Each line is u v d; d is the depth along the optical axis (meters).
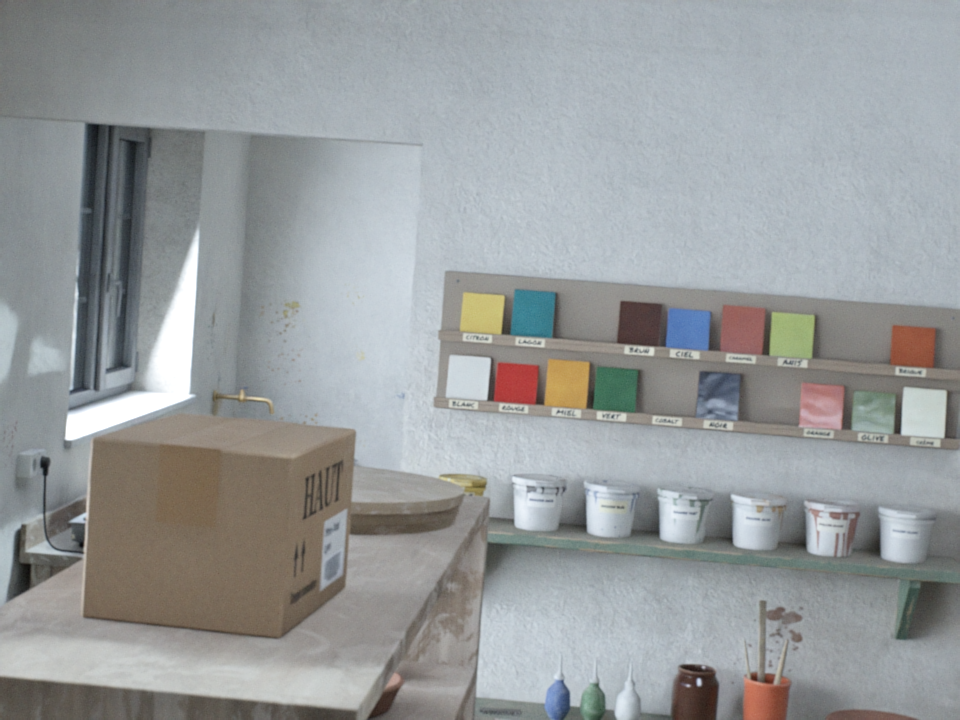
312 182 8.435
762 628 4.198
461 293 4.256
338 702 1.306
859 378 4.182
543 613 4.299
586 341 4.190
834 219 4.182
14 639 1.422
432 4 4.238
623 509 4.122
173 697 1.304
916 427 4.150
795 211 4.189
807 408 4.177
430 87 4.250
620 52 4.204
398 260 8.420
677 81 4.196
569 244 4.242
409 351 4.291
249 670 1.379
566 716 4.203
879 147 4.163
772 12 4.167
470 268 4.266
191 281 7.640
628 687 4.155
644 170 4.215
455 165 4.255
